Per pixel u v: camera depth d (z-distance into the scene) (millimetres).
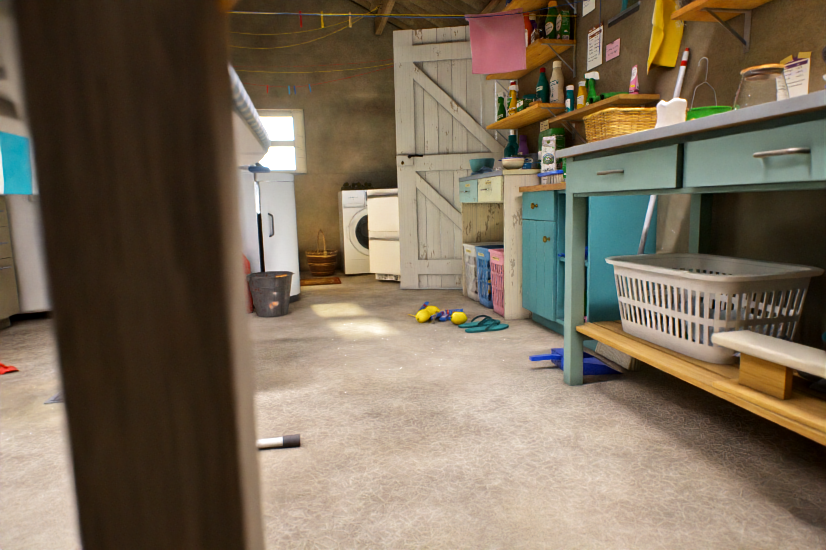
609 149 1651
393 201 4578
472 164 3758
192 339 223
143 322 218
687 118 1882
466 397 1920
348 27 5579
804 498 1227
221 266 222
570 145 3150
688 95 2166
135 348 219
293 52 5506
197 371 225
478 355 2442
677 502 1225
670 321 1609
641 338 1769
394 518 1193
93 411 219
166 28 206
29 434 1701
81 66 202
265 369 2318
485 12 4379
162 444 226
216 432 230
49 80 200
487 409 1804
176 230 216
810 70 1642
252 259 3673
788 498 1229
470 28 2586
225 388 228
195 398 226
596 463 1416
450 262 4266
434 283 4330
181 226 216
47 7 197
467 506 1232
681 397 1864
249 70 5446
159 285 218
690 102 2157
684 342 1567
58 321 212
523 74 3714
